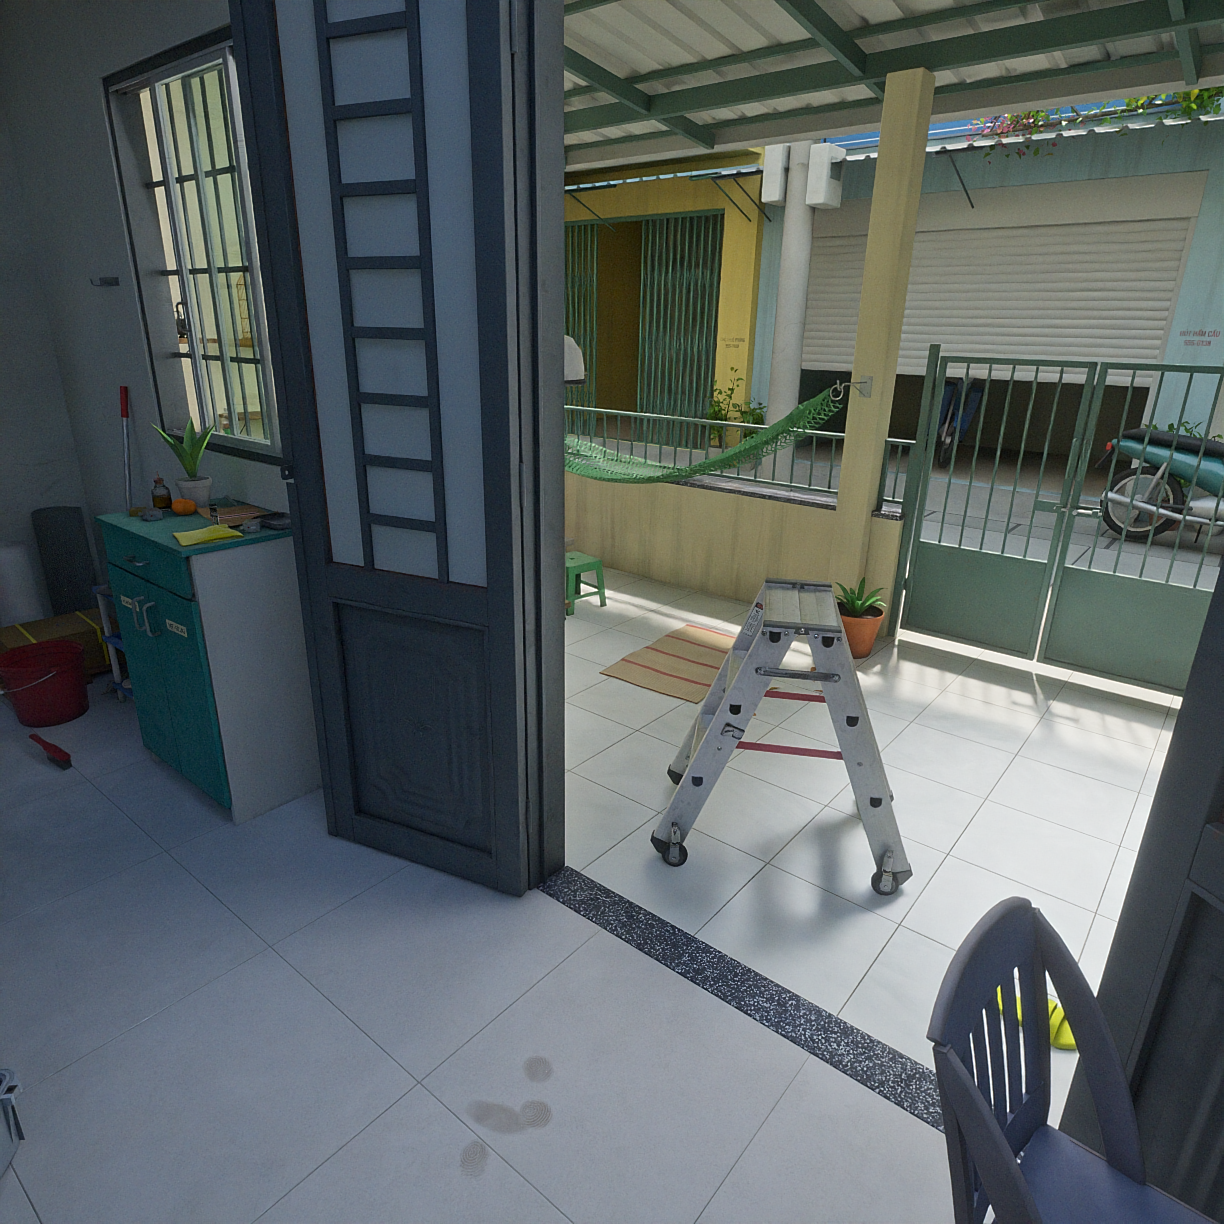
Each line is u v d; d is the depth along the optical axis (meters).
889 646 4.038
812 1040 1.787
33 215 3.314
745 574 4.589
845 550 4.078
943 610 3.976
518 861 2.160
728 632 4.179
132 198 2.805
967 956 0.947
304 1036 1.776
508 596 1.907
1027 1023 1.077
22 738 2.996
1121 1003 1.219
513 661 1.960
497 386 1.747
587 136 5.070
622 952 2.032
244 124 1.806
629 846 2.446
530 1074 1.697
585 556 4.508
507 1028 1.806
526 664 2.009
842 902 2.225
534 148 1.643
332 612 2.161
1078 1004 1.063
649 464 4.885
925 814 2.639
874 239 3.611
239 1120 1.587
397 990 1.903
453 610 1.989
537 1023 1.821
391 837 2.344
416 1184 1.476
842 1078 1.702
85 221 3.016
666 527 4.863
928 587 3.995
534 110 1.620
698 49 3.695
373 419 1.947
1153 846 1.146
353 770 2.342
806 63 3.789
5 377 3.429
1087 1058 1.071
